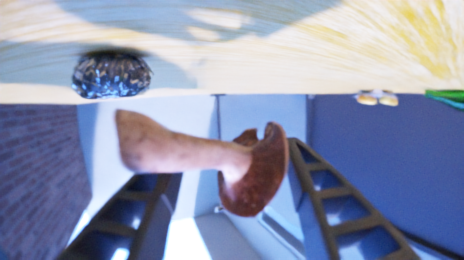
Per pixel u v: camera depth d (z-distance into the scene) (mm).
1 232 460
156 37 106
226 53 162
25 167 893
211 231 2763
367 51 134
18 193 745
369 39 105
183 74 263
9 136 734
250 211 57
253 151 65
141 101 2572
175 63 187
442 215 426
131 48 118
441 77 185
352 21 82
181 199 3020
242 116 2239
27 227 737
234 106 2422
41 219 951
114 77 115
